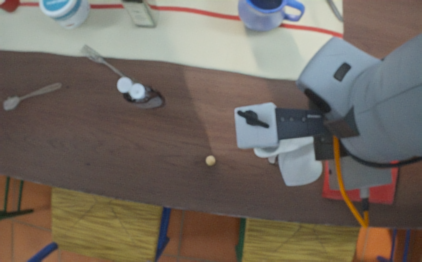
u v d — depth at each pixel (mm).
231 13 852
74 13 788
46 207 1577
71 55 851
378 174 344
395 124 217
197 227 1566
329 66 303
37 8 861
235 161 832
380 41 845
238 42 847
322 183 827
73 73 849
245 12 764
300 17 759
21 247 1566
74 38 853
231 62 844
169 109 841
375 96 235
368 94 257
